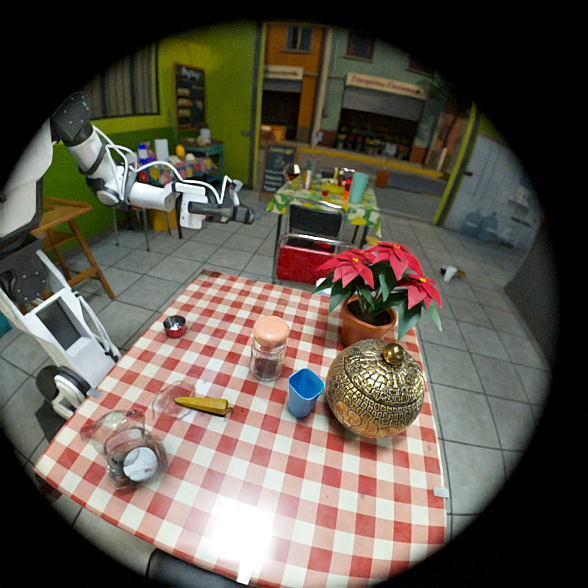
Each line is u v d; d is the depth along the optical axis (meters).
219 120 4.102
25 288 0.567
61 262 1.874
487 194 3.642
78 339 0.725
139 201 0.750
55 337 0.657
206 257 2.579
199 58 3.331
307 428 0.537
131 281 2.158
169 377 0.605
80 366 0.679
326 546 0.372
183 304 0.819
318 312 0.845
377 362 0.462
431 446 0.517
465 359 1.761
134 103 2.621
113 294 1.946
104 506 0.382
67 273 1.977
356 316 0.671
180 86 3.160
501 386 1.579
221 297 0.864
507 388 1.566
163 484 0.427
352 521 0.404
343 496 0.437
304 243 1.950
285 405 0.575
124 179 0.710
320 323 0.803
